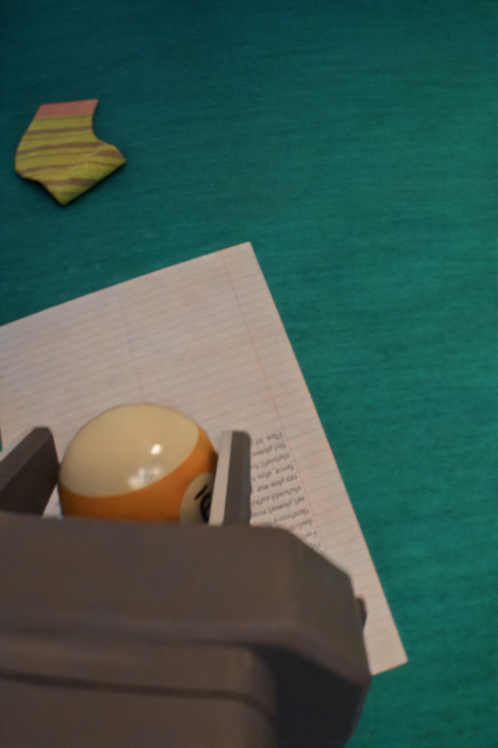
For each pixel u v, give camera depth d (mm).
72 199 362
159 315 321
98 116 404
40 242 354
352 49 416
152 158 376
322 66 407
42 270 344
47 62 449
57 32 471
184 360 307
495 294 308
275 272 326
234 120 386
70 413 300
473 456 271
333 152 364
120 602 65
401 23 430
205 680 56
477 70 396
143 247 343
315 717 71
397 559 254
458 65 400
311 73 404
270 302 318
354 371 296
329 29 431
